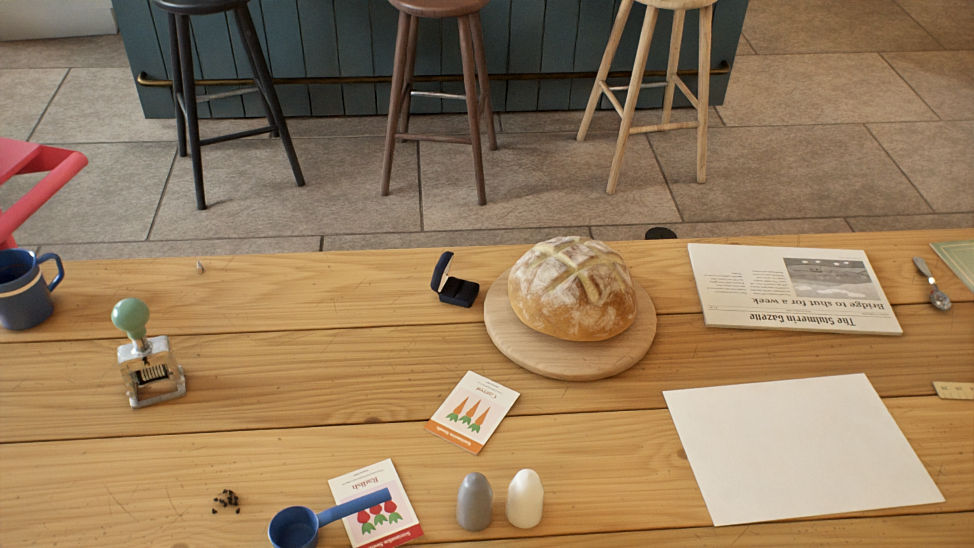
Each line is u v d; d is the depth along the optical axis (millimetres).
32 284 1183
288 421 1101
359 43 2882
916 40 3663
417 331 1230
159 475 1034
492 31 2893
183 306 1259
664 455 1072
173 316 1242
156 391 1135
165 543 966
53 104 3113
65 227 2574
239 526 984
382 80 2898
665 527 997
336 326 1234
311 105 3029
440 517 998
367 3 2789
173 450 1063
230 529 981
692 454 1073
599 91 2840
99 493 1014
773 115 3165
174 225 2593
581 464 1059
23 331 1213
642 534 987
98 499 1008
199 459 1053
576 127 3074
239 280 1305
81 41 3495
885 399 1151
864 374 1183
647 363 1192
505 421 1108
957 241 1408
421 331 1230
